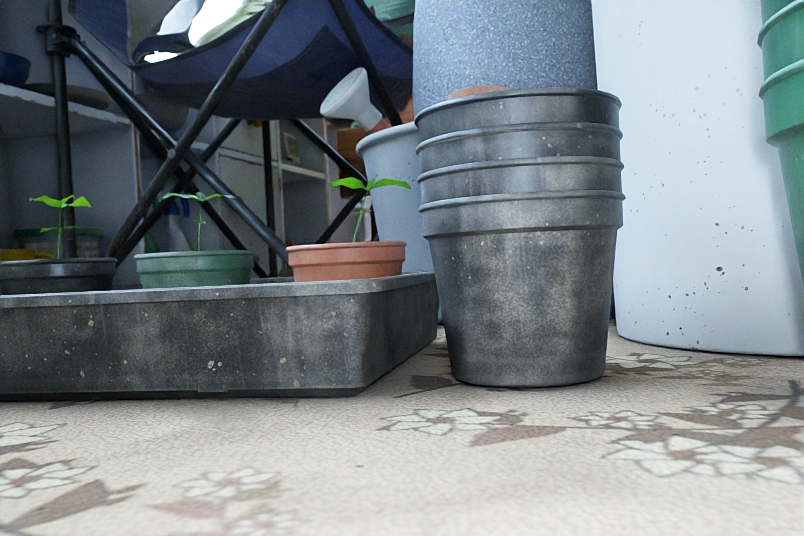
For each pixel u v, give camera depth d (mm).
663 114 438
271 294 326
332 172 3066
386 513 178
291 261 485
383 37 948
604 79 502
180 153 913
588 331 338
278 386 338
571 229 325
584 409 290
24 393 367
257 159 1789
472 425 268
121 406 347
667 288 446
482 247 331
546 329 329
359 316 328
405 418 285
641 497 183
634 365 397
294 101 1045
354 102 863
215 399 351
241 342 339
